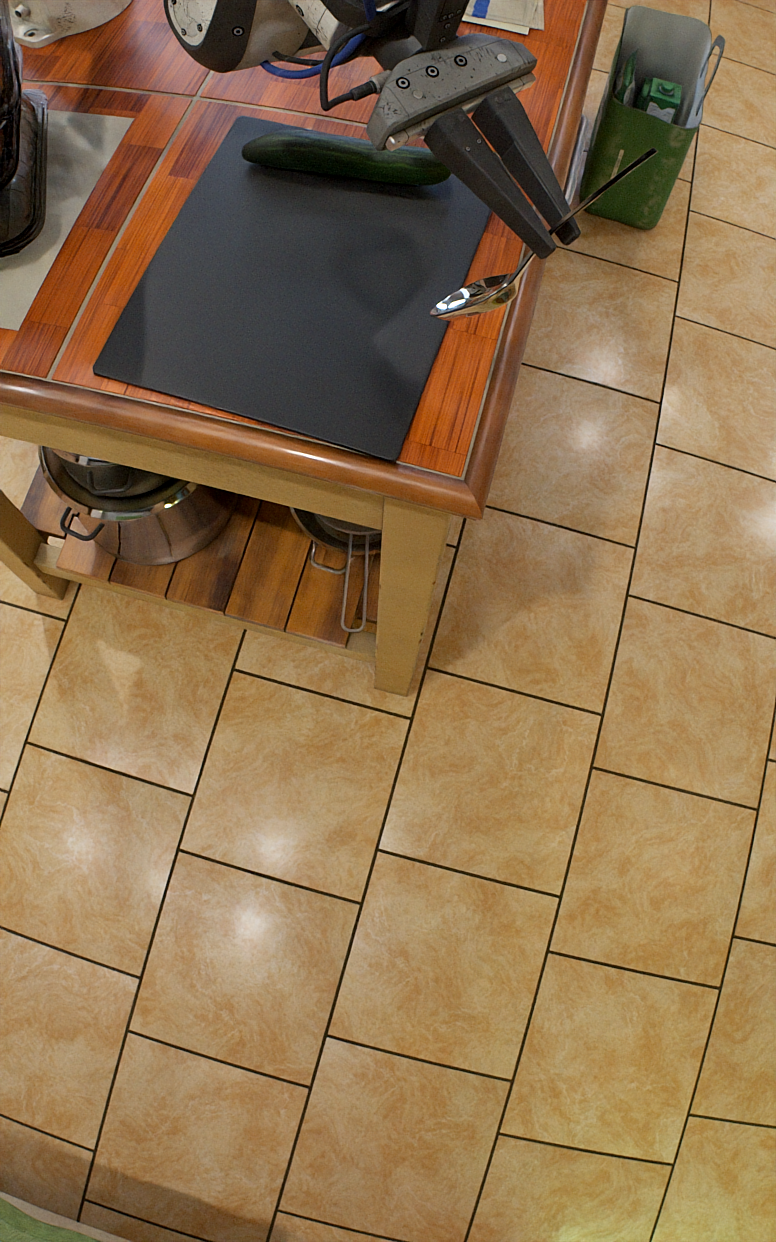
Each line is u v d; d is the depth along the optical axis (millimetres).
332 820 1508
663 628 1616
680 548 1659
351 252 747
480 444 706
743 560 1658
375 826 1508
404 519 812
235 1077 1388
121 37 828
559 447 1704
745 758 1558
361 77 814
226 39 488
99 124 789
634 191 1745
